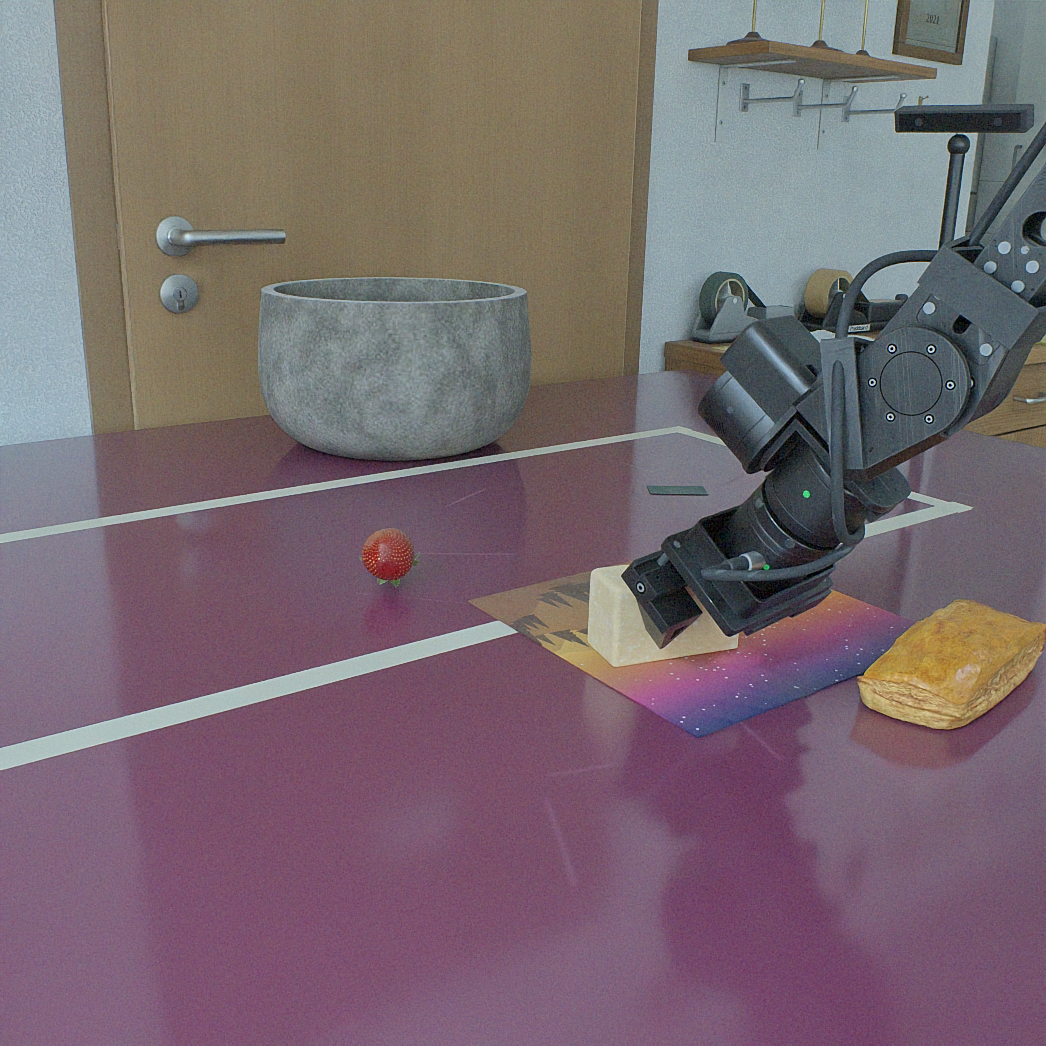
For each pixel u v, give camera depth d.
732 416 0.589
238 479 1.083
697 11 1.793
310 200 1.446
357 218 1.495
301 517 0.966
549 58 1.608
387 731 0.595
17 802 0.515
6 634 0.704
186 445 1.215
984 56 2.298
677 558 0.619
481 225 1.618
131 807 0.515
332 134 1.439
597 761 0.569
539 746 0.583
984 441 1.337
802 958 0.424
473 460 1.178
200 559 0.854
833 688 0.659
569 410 1.452
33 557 0.848
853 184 2.150
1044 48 3.593
